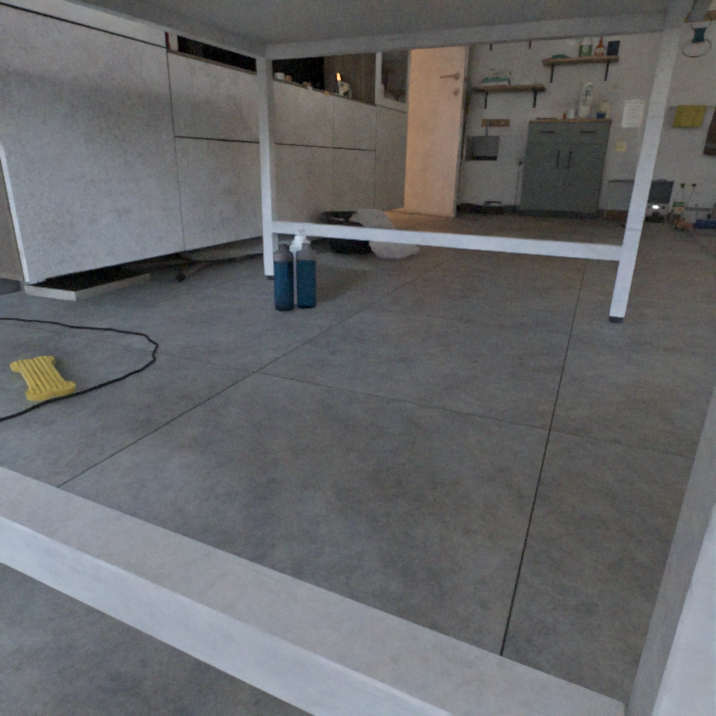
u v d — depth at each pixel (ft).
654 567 1.998
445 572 1.955
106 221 5.202
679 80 14.258
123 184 5.318
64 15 4.495
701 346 4.497
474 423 3.085
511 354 4.222
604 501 2.386
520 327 4.930
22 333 4.505
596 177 14.712
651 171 4.627
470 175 17.165
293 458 2.687
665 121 14.654
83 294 5.620
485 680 0.755
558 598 1.846
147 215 5.663
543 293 6.260
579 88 15.233
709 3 3.755
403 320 5.084
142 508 2.281
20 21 4.181
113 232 5.298
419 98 14.618
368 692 0.759
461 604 1.814
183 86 5.847
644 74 14.525
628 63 14.595
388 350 4.261
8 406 3.185
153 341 4.296
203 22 4.899
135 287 6.185
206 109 6.230
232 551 2.040
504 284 6.694
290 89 7.754
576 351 4.318
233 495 2.381
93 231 5.085
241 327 4.775
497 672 0.767
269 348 4.254
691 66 14.066
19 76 4.239
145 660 1.590
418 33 5.088
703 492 0.531
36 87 4.376
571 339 4.615
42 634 1.670
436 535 2.149
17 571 1.922
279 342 4.399
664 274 7.518
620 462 2.704
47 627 1.695
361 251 8.521
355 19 4.699
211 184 6.512
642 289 6.563
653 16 4.304
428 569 1.968
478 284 6.667
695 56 13.801
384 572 1.949
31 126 4.388
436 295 6.070
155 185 5.700
